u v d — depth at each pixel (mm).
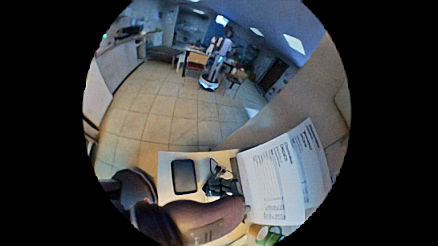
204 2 1256
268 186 153
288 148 151
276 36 1436
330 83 82
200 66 1606
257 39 3255
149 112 1030
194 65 1530
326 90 102
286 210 71
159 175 154
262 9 690
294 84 240
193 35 4279
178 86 1636
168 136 998
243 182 223
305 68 176
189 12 2766
